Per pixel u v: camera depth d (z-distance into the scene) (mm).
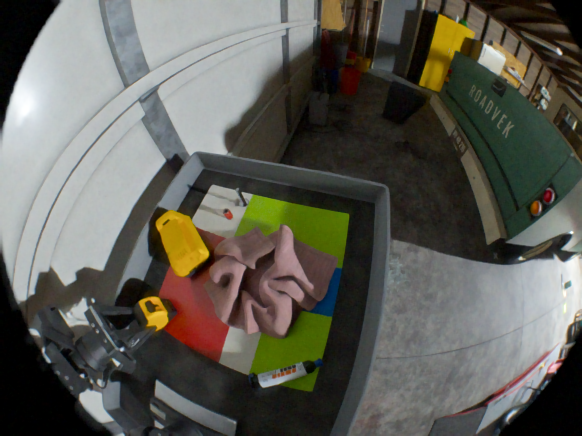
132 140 312
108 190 264
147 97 287
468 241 1127
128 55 191
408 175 1542
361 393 141
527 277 773
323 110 1748
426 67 2714
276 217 374
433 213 1301
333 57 2545
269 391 175
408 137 1883
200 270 300
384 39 2918
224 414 129
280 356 218
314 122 1896
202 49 407
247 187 420
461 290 900
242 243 321
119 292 198
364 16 2598
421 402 445
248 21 586
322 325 253
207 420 106
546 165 325
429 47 2374
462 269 995
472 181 924
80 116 146
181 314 243
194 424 86
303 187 422
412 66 3135
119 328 140
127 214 330
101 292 214
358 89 2645
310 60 1773
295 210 385
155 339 198
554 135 244
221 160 415
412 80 3372
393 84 1756
